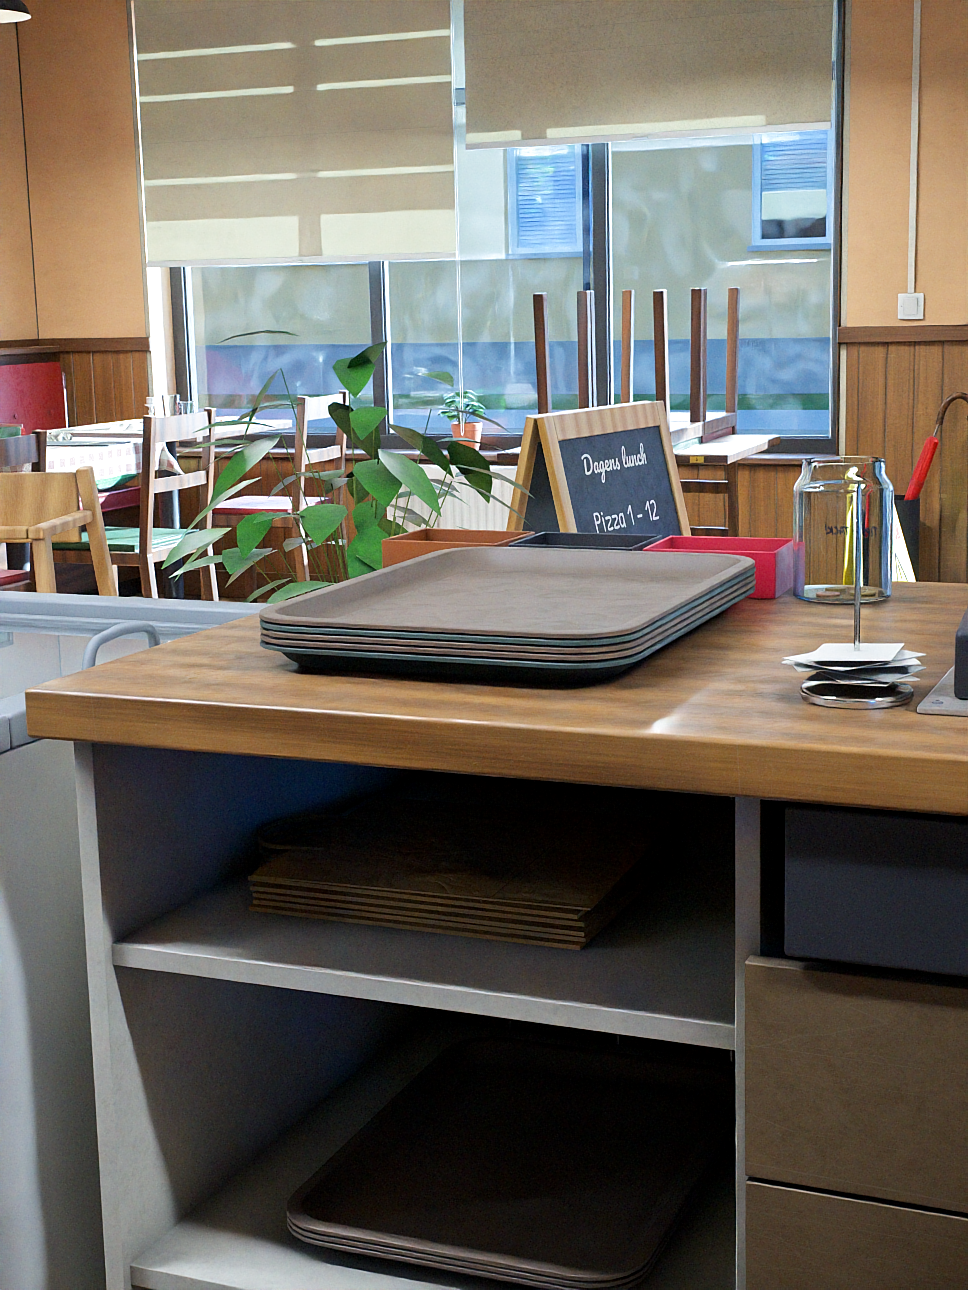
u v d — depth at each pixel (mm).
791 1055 1293
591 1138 1772
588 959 1478
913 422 6569
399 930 1556
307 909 1594
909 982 1252
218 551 7760
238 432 6925
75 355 7863
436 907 1544
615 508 4497
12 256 7741
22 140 7767
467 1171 1712
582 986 1422
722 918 1566
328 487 3851
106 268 7734
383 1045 2029
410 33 7007
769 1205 1320
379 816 1770
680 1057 1987
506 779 2021
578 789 1978
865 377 6604
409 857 1640
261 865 1726
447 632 1434
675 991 1407
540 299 5379
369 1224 1620
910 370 6540
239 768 1717
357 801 1942
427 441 3733
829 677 1350
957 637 1315
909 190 6440
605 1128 1792
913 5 6331
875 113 6439
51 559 3784
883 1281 1296
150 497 5845
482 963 1475
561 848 1651
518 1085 1893
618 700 1374
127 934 1563
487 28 6885
